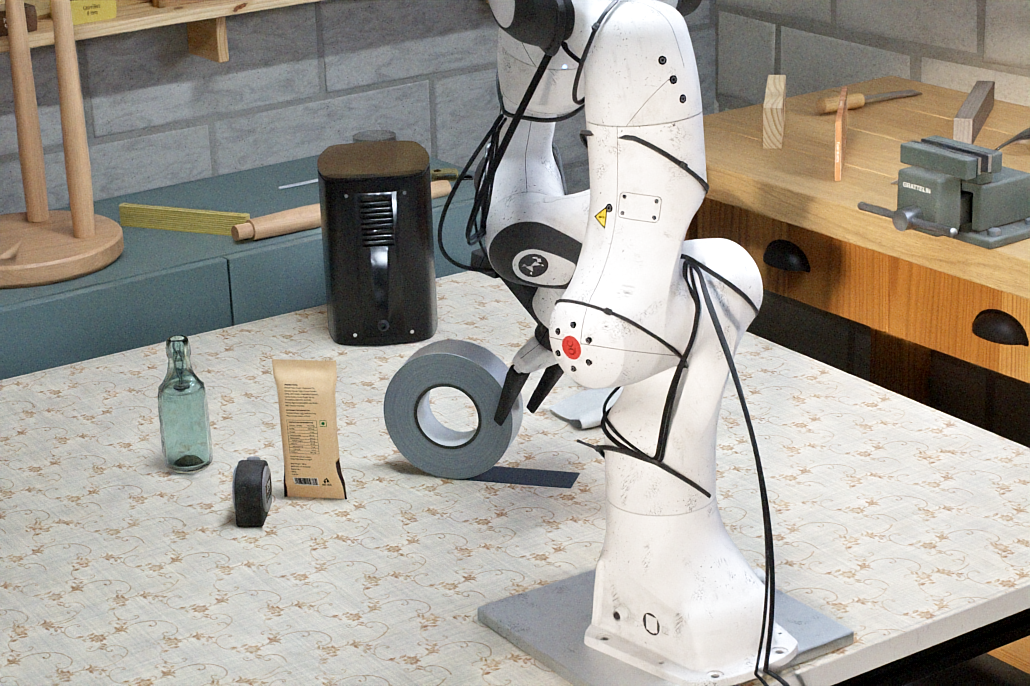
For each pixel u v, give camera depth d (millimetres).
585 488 2545
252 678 2133
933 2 3768
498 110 4019
